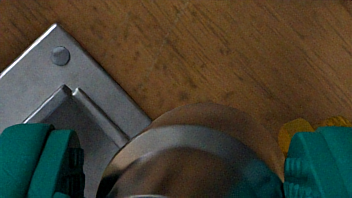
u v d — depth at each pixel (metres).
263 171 0.114
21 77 0.242
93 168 0.247
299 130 0.241
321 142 0.105
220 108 0.131
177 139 0.115
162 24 0.254
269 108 0.260
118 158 0.118
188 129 0.115
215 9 0.256
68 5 0.250
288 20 0.259
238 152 0.114
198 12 0.255
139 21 0.253
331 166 0.098
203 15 0.256
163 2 0.254
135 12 0.253
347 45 0.262
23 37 0.249
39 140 0.103
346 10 0.261
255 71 0.259
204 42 0.256
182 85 0.256
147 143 0.116
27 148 0.100
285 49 0.260
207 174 0.104
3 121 0.243
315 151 0.102
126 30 0.253
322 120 0.263
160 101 0.256
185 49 0.256
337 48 0.262
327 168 0.098
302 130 0.240
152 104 0.256
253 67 0.259
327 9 0.260
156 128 0.117
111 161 0.119
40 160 0.099
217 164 0.110
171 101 0.256
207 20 0.256
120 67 0.254
